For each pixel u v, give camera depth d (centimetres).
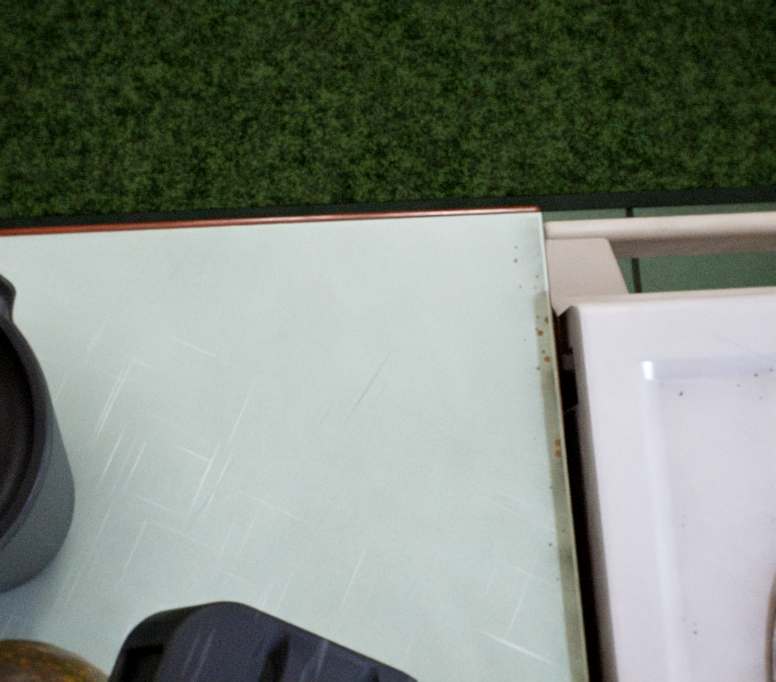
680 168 158.7
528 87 158.2
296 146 153.9
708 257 157.9
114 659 55.4
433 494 58.0
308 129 154.4
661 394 59.1
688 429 59.0
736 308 59.5
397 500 57.8
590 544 58.7
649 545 57.3
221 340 58.0
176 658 21.9
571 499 61.2
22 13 152.9
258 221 59.2
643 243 69.8
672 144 159.0
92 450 56.7
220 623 22.3
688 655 57.3
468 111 156.9
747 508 58.7
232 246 58.8
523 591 57.7
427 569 57.4
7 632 55.1
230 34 155.2
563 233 68.8
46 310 57.4
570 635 57.6
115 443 56.8
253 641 22.5
